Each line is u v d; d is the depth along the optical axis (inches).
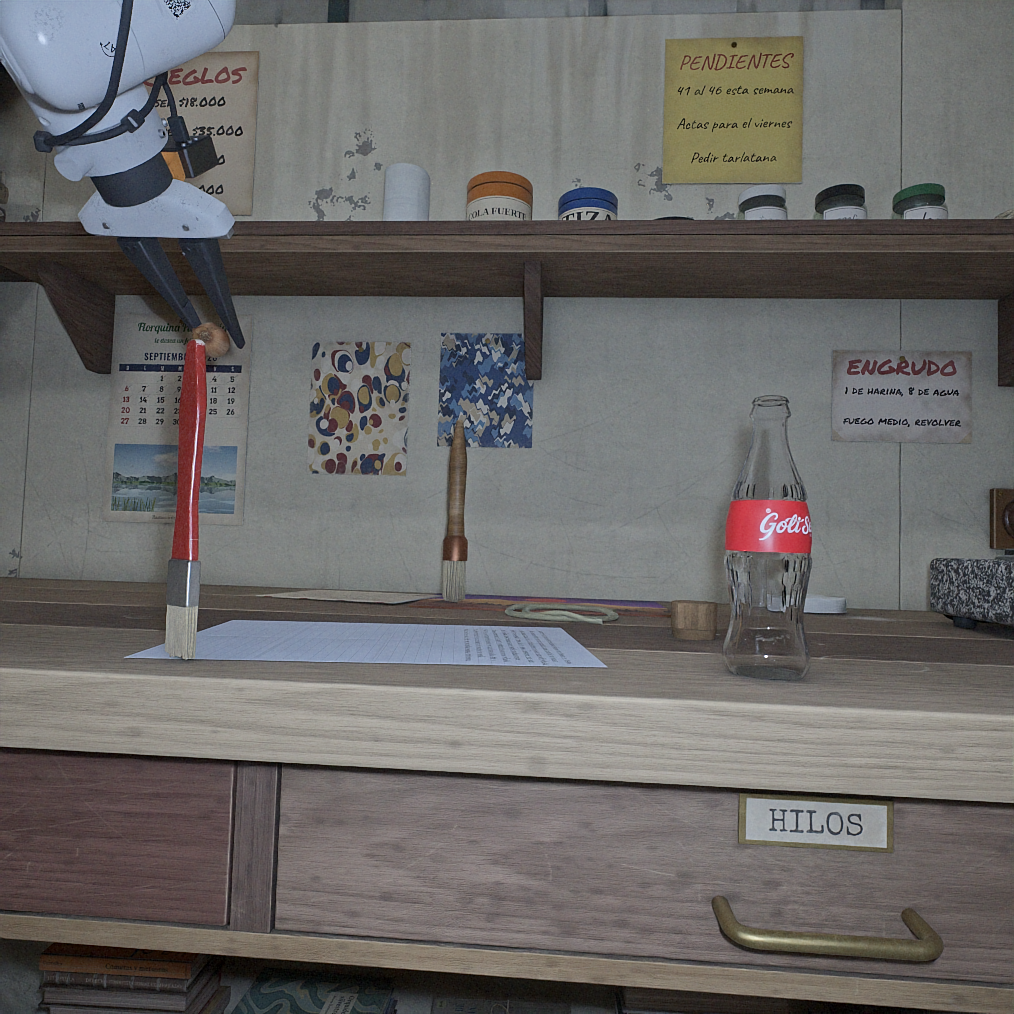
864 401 41.34
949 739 13.96
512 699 14.63
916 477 40.99
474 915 16.38
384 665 17.30
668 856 16.13
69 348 45.21
